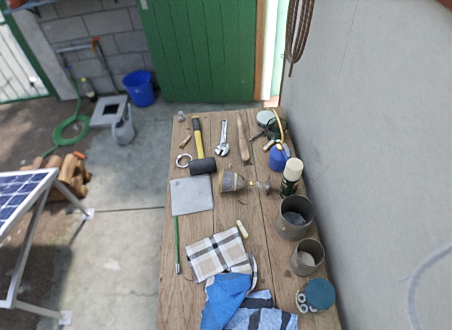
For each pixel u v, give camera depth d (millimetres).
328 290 569
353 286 634
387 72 436
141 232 1727
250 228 829
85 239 1709
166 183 1957
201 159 940
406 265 418
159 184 1955
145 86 2328
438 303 336
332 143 716
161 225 1752
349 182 630
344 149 644
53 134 2329
